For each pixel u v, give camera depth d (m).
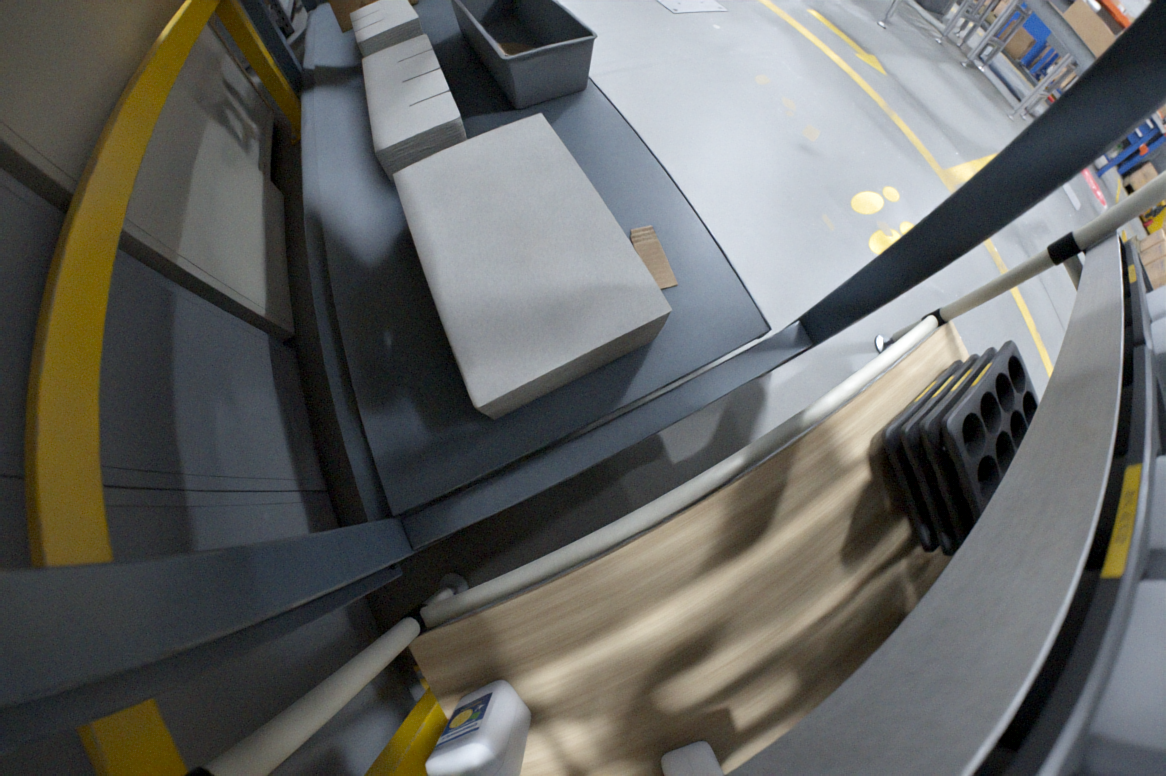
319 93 0.579
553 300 0.363
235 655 0.147
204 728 0.160
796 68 0.956
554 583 0.402
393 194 0.499
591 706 0.362
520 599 0.395
